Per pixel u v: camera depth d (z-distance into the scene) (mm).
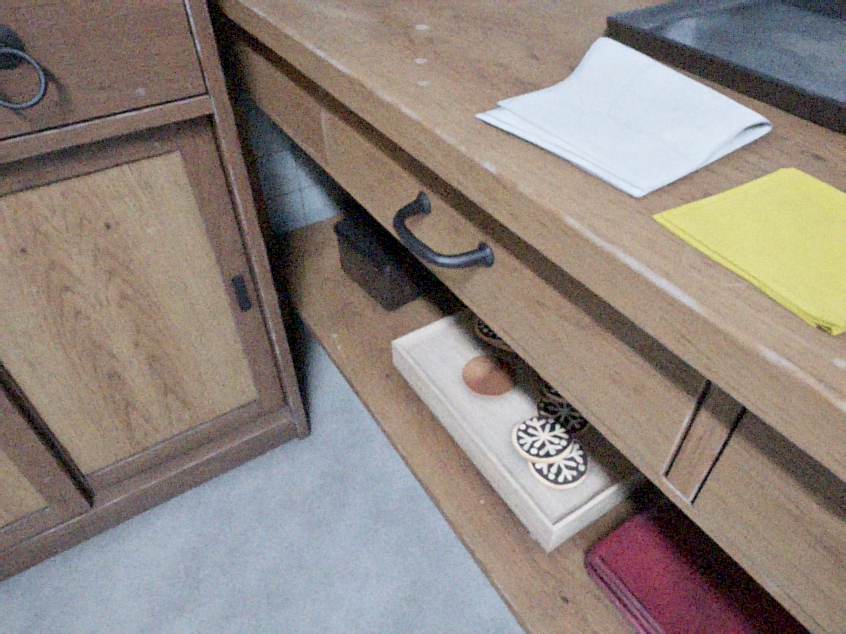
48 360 823
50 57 599
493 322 496
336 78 509
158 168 756
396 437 908
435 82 466
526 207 348
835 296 269
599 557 706
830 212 321
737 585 693
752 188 338
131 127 676
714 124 367
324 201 1369
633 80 411
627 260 295
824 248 296
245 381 1052
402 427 922
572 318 397
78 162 694
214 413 1055
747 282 279
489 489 841
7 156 625
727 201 330
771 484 305
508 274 445
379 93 454
